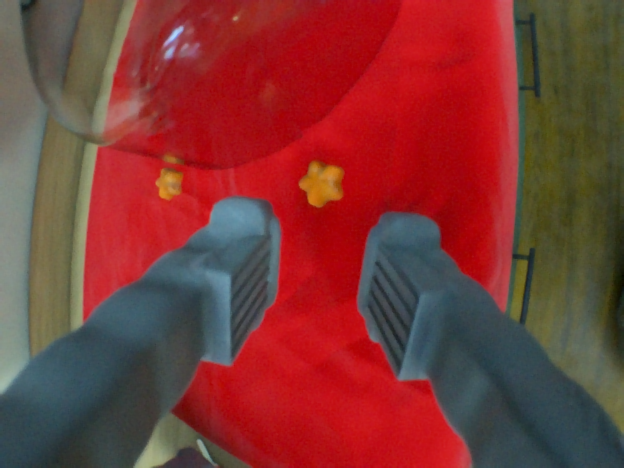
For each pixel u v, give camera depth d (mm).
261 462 252
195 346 74
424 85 199
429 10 197
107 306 62
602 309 799
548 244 895
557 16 867
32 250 411
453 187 186
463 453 187
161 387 61
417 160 200
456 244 184
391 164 209
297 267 242
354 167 223
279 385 245
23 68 377
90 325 57
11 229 396
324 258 231
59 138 425
